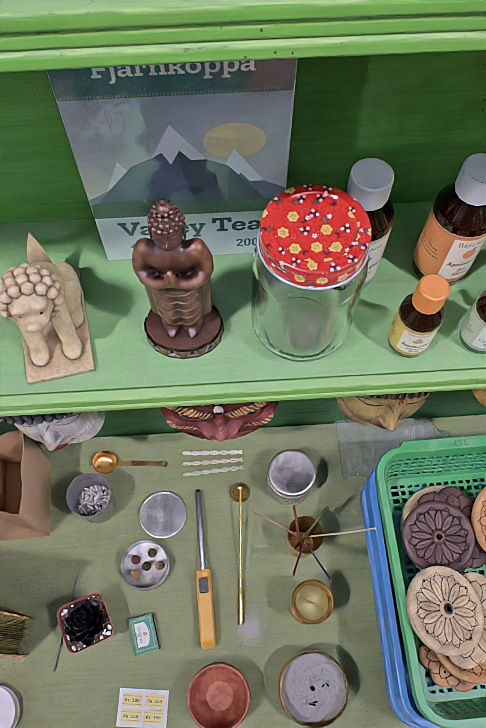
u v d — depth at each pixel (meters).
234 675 0.919
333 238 0.395
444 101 0.465
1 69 0.216
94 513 1.005
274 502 1.046
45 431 0.783
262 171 0.455
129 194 0.468
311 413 1.061
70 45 0.211
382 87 0.451
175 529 1.026
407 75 0.442
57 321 0.466
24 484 0.909
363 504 0.963
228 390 0.491
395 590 0.823
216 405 0.694
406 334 0.471
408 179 0.541
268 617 0.970
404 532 0.884
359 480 1.061
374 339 0.509
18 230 0.557
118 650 0.951
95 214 0.487
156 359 0.503
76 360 0.495
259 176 0.459
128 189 0.464
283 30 0.211
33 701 0.922
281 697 0.870
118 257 0.539
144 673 0.938
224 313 0.520
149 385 0.493
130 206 0.481
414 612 0.790
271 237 0.394
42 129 0.467
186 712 0.916
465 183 0.435
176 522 1.030
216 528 1.028
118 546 1.016
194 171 0.451
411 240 0.551
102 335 0.512
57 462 1.076
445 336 0.510
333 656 0.947
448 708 0.798
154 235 0.388
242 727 0.907
